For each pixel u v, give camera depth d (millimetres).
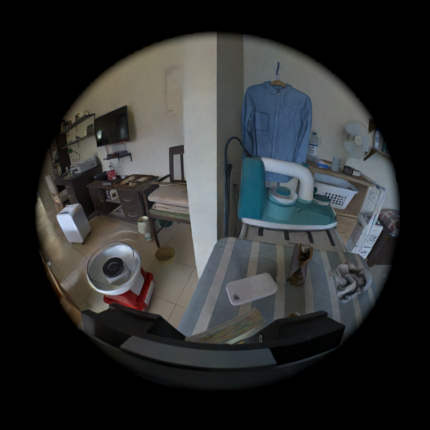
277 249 300
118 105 1419
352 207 1083
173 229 1805
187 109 547
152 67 1088
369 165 1028
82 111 1447
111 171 1768
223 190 854
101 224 1850
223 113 620
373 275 999
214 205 759
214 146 608
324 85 824
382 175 995
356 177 866
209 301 208
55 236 1509
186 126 589
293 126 854
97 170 1944
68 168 2212
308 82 869
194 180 717
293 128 861
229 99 679
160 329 52
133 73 1144
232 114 797
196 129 587
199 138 605
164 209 1253
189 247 1555
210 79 455
